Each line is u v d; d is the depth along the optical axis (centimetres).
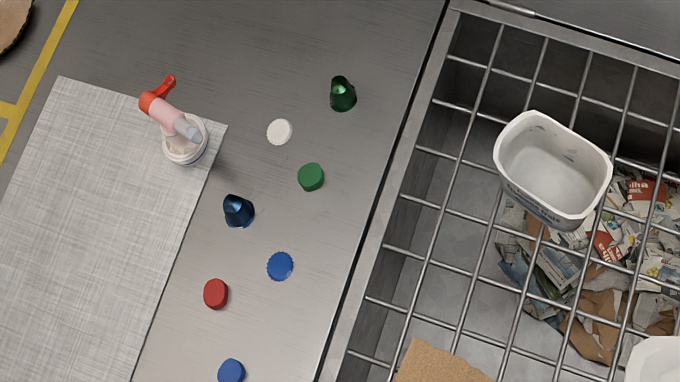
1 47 84.7
